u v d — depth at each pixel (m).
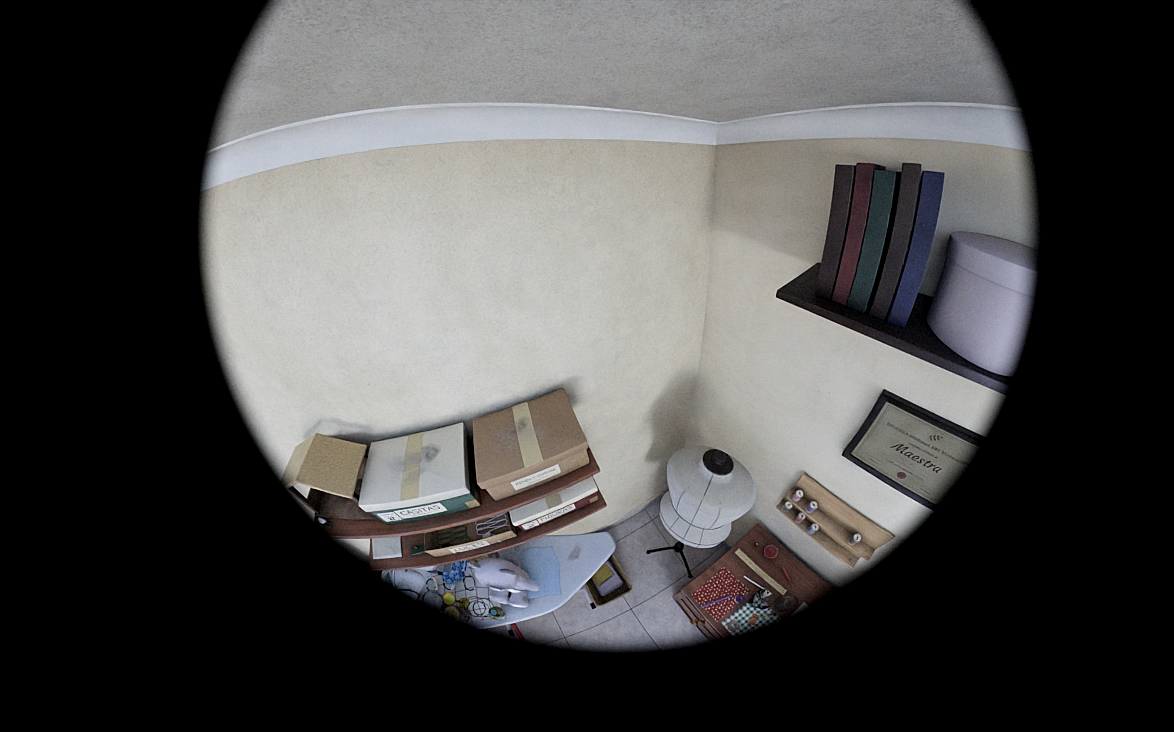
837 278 0.392
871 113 0.398
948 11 0.077
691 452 0.726
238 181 0.219
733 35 0.220
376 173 0.394
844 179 0.360
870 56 0.201
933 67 0.166
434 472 0.399
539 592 0.464
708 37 0.229
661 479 1.296
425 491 0.348
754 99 0.460
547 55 0.265
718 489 0.578
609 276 0.732
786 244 0.671
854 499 0.424
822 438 0.569
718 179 0.864
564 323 0.687
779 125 0.614
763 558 0.570
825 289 0.414
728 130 0.767
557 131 0.560
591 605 0.664
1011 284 0.123
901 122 0.355
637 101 0.499
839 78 0.288
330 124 0.304
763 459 0.779
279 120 0.213
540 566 0.575
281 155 0.272
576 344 0.724
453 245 0.502
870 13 0.130
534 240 0.595
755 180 0.732
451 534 0.449
